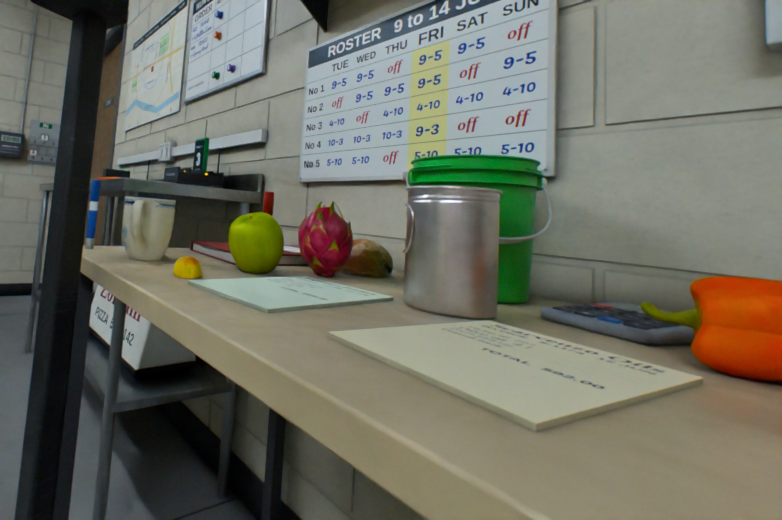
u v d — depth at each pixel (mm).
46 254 567
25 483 535
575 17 652
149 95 2213
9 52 3429
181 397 1144
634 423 218
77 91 570
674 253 533
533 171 576
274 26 1337
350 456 206
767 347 297
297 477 1034
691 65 540
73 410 785
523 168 566
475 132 748
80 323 796
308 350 295
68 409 781
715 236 506
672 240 536
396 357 282
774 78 482
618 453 186
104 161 3120
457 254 448
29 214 3469
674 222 536
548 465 171
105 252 764
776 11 461
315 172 1082
